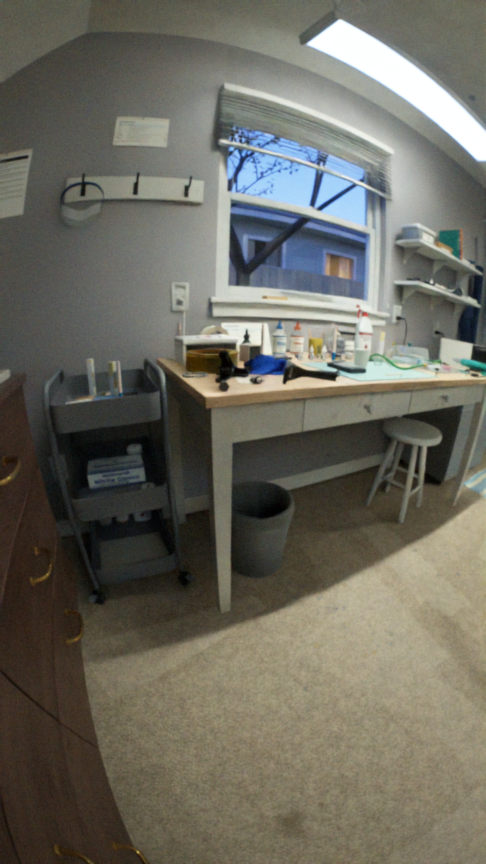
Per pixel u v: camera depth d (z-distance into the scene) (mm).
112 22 368
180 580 1057
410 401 1010
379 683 677
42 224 801
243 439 763
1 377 526
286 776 435
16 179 668
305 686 697
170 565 1002
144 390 1111
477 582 993
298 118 956
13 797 84
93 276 968
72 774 222
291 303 1321
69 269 917
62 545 797
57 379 1040
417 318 1752
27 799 98
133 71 621
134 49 548
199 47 641
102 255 952
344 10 343
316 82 910
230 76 780
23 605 388
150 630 864
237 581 1103
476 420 1343
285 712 620
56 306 946
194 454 1411
